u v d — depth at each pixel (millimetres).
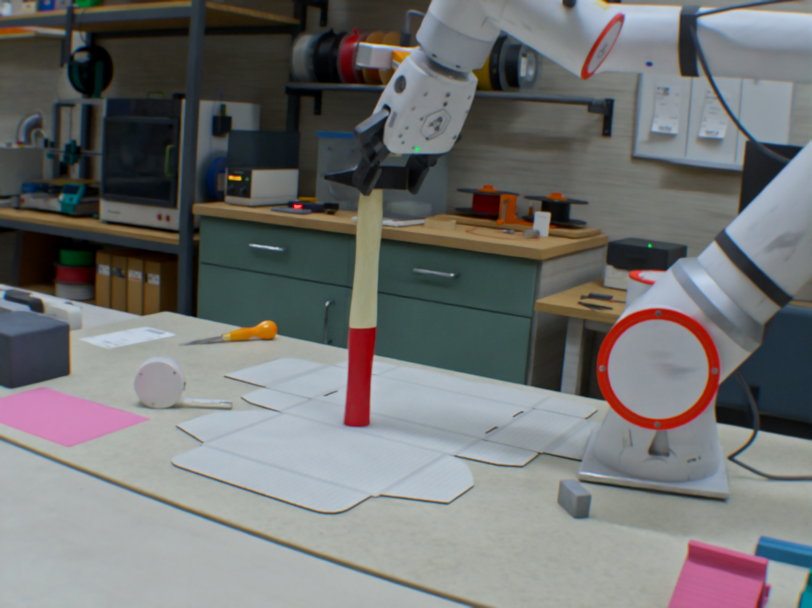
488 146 3115
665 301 858
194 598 701
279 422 1137
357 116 3343
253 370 1362
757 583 694
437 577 771
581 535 872
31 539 766
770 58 921
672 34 949
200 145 3169
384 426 1152
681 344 842
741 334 832
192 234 3033
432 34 957
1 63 4283
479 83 2896
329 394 1279
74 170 4098
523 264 2482
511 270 2501
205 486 927
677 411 852
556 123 2988
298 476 968
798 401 2015
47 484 888
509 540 853
